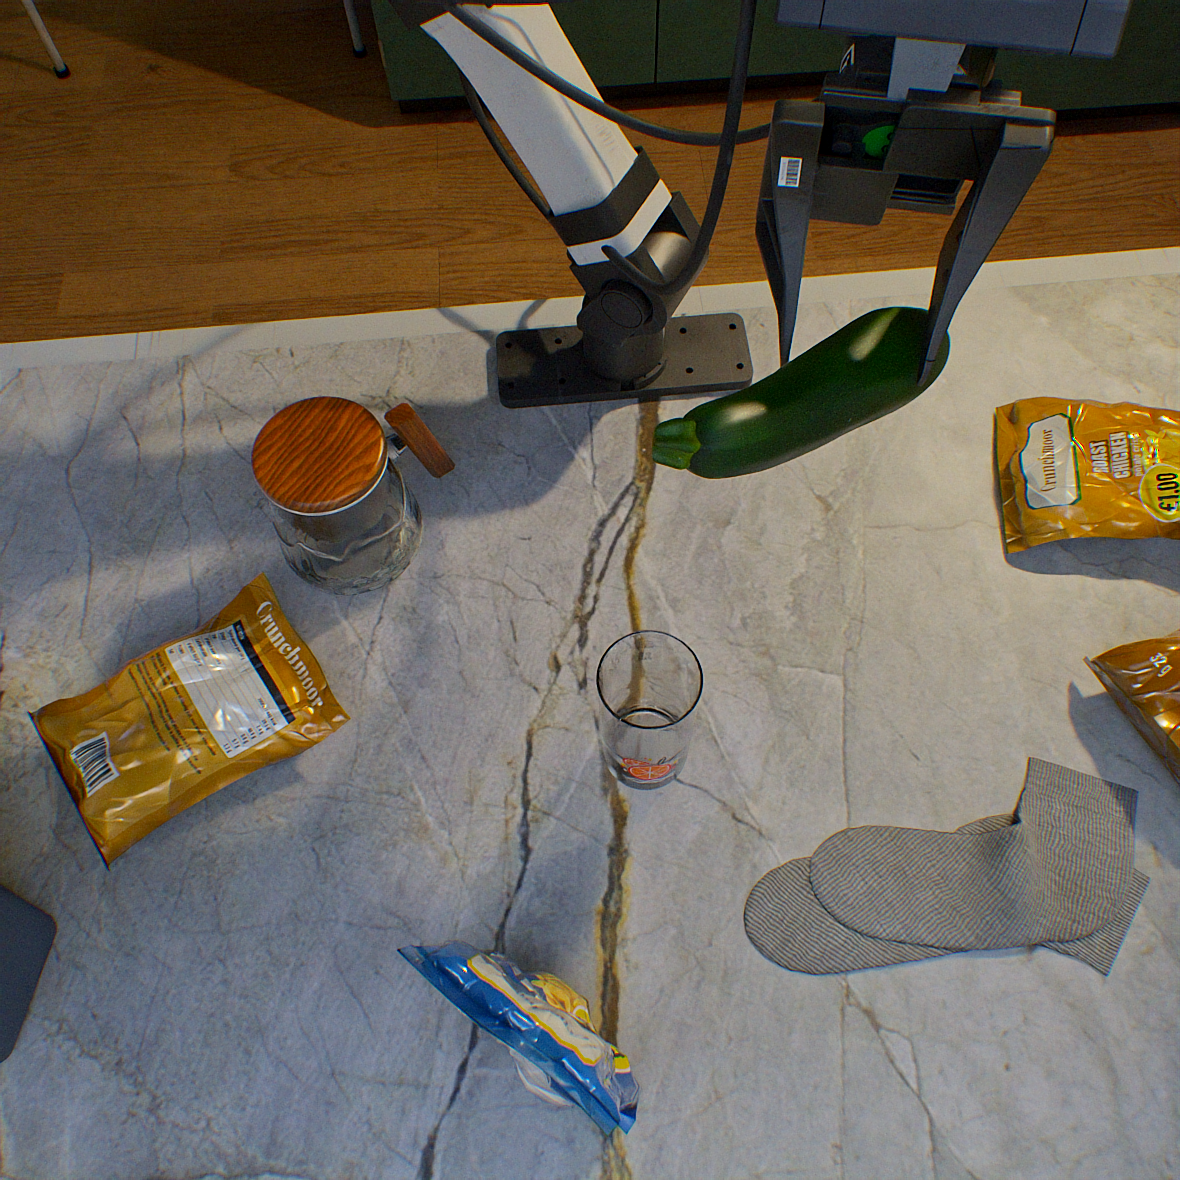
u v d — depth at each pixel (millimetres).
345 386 877
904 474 829
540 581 793
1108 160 1968
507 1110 633
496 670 761
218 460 846
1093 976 662
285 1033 655
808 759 727
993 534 804
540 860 700
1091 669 738
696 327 885
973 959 667
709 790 719
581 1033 525
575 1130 628
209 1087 642
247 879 697
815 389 498
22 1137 631
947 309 503
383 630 777
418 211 1940
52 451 853
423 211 1939
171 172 1996
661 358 860
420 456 770
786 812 711
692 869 695
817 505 818
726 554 800
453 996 504
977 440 842
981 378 870
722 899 686
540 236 1907
